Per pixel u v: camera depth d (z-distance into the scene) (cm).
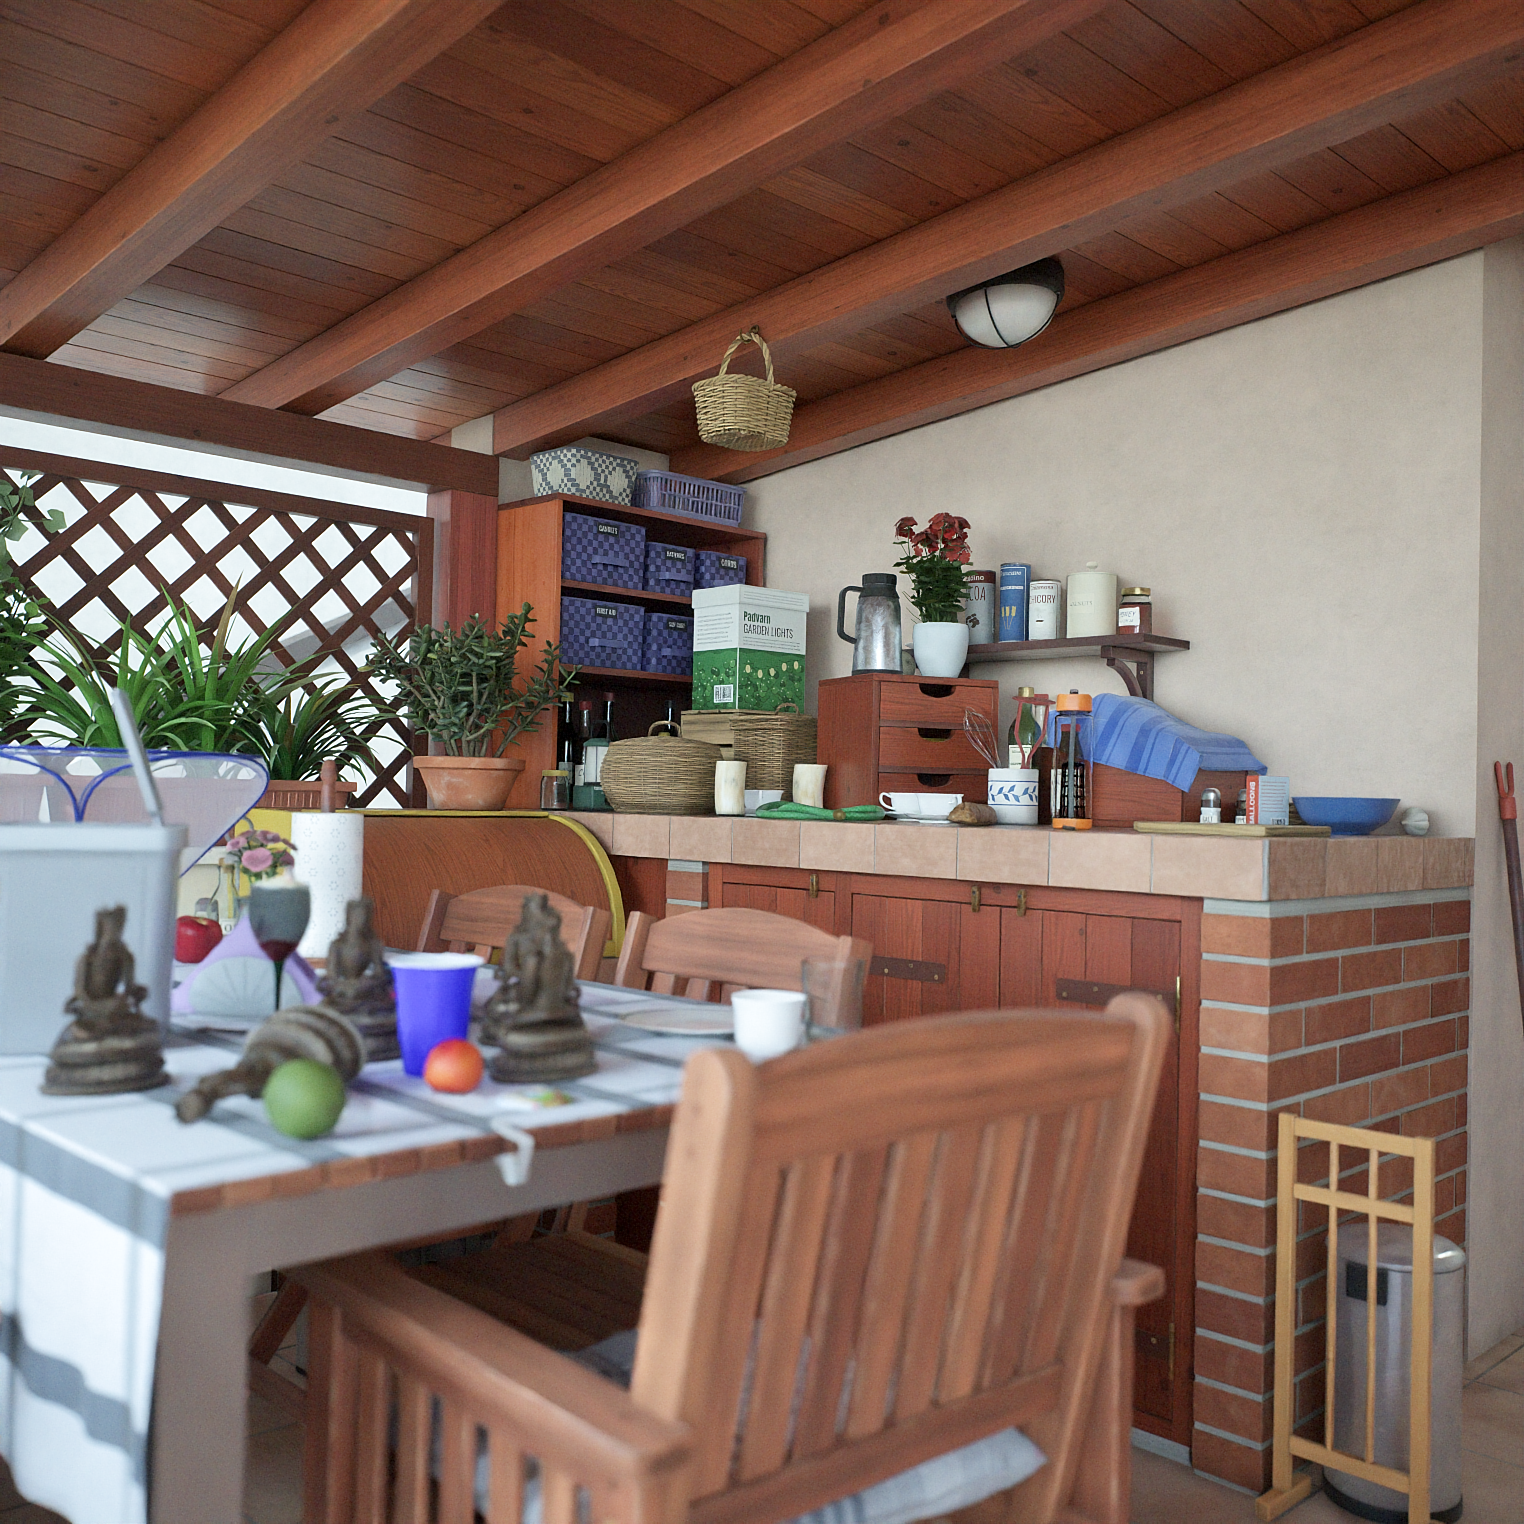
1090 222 270.2
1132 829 288.9
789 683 394.6
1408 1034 267.8
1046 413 362.7
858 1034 111.2
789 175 273.0
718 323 336.4
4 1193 128.4
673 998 208.5
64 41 222.2
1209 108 250.1
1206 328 325.6
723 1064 99.6
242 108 230.1
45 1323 118.9
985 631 359.4
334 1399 134.8
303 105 220.3
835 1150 109.7
